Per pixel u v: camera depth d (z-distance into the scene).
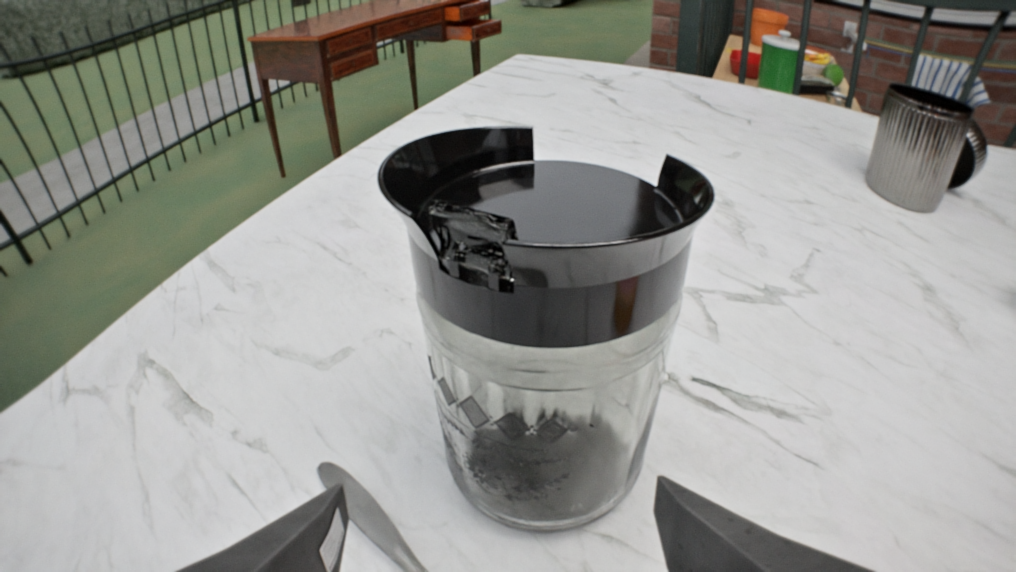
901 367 0.295
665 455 0.262
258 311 0.364
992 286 0.358
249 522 0.232
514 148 0.214
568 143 0.578
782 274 0.380
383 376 0.313
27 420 0.274
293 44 2.087
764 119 0.652
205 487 0.247
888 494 0.225
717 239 0.420
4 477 0.241
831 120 0.667
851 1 1.730
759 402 0.285
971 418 0.256
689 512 0.097
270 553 0.080
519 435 0.179
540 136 0.596
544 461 0.186
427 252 0.154
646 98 0.705
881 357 0.304
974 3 0.645
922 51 1.674
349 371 0.317
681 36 0.911
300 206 0.486
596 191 0.197
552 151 0.561
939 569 0.191
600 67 0.836
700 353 0.320
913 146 0.427
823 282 0.371
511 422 0.176
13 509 0.225
